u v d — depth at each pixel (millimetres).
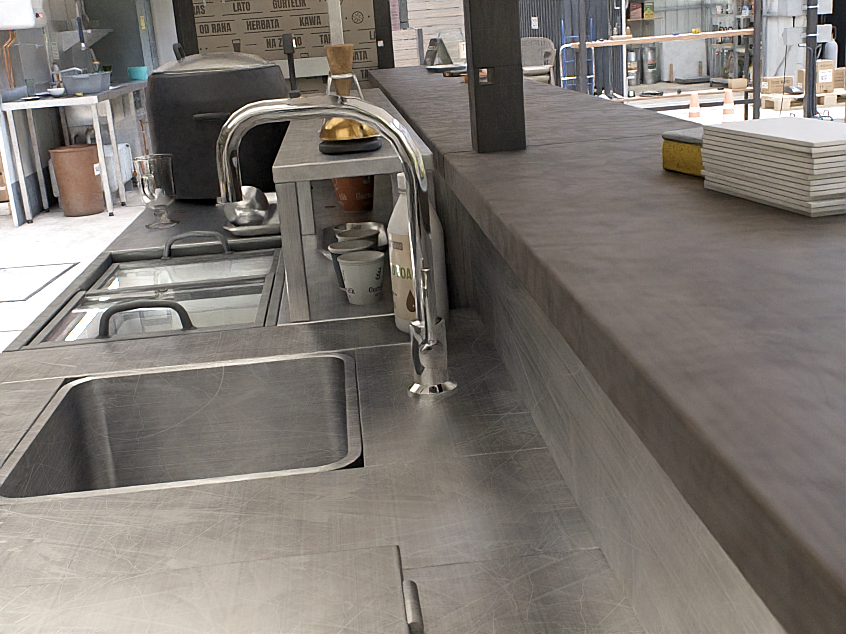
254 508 824
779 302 563
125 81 10125
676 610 548
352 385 1091
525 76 13642
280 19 3692
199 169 2309
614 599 659
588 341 577
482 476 850
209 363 1202
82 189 7983
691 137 976
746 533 359
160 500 852
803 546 316
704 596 498
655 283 620
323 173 1288
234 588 680
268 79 2334
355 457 909
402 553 737
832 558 306
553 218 837
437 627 644
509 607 660
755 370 464
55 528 817
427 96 2265
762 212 798
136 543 782
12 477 941
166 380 1189
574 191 952
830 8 9459
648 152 1163
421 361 999
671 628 561
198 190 2332
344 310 1377
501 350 1126
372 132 1354
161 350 1263
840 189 762
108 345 1301
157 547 773
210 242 1903
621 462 636
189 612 656
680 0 16594
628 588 650
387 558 703
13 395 1140
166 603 668
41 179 8308
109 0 10574
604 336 539
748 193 844
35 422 1055
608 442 666
